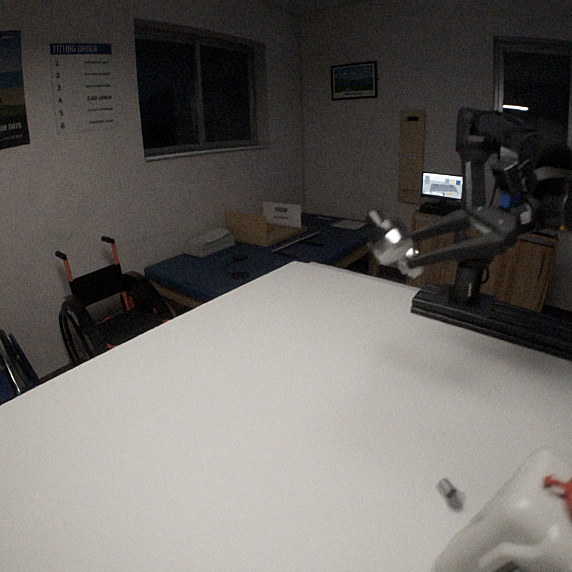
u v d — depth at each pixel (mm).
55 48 1234
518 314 663
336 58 2492
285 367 622
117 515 343
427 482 375
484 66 1826
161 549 308
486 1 1590
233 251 2222
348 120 2674
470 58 1862
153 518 345
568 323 610
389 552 297
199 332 747
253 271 1862
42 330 1605
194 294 1738
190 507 363
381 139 2563
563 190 332
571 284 1967
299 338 710
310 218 2999
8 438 436
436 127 2243
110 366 633
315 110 2826
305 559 300
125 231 1899
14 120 1214
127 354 672
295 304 852
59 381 583
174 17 1679
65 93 1368
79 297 1484
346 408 516
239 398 549
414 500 354
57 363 1711
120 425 488
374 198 2812
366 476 396
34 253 1487
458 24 1795
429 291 796
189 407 530
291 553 308
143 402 539
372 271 2904
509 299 1968
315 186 3145
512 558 165
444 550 262
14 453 410
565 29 1347
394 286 925
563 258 1957
